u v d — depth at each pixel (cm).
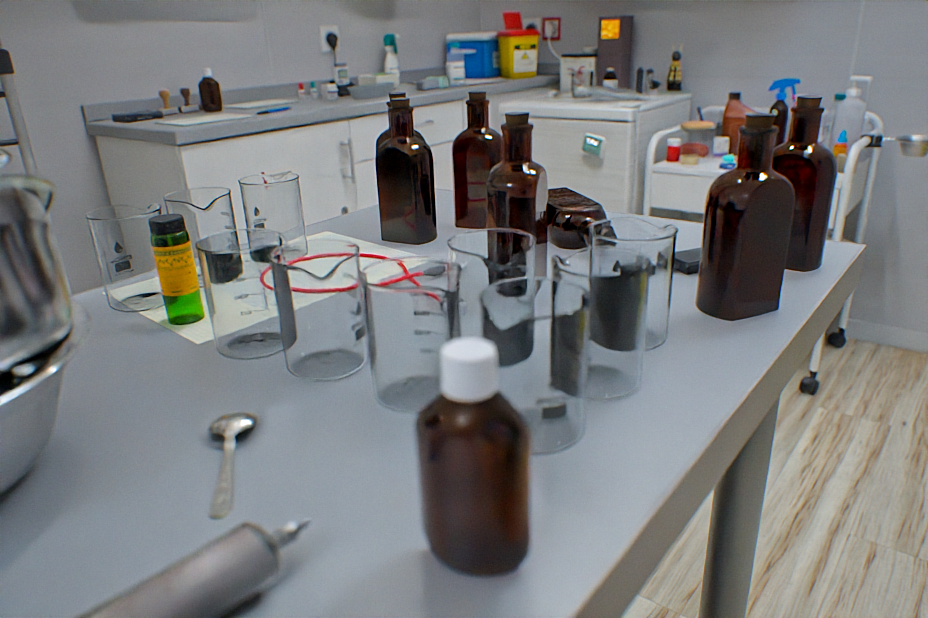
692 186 221.0
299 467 43.5
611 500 39.4
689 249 76.8
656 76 267.5
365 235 92.1
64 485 42.7
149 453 45.6
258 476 42.8
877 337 249.4
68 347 41.4
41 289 38.6
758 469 84.5
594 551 35.7
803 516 165.9
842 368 233.8
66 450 46.3
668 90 258.0
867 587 144.7
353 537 37.3
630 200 235.6
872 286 245.5
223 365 57.4
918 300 238.2
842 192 195.8
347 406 50.4
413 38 276.2
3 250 36.4
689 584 147.3
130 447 46.4
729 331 59.9
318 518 38.9
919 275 235.6
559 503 39.3
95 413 50.8
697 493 44.4
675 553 156.0
